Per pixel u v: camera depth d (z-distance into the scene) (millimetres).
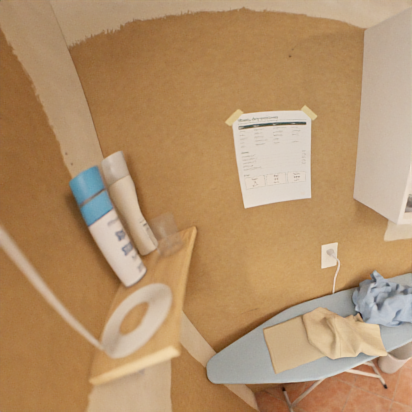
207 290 662
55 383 95
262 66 190
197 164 346
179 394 465
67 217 118
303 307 877
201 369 689
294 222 615
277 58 179
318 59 205
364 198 563
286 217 589
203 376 684
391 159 387
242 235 571
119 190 221
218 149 342
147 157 254
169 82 125
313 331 765
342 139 438
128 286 293
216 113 260
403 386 1562
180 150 293
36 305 75
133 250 275
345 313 859
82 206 129
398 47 127
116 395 226
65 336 133
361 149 461
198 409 542
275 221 584
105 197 163
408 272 1111
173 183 350
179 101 184
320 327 779
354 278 964
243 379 663
